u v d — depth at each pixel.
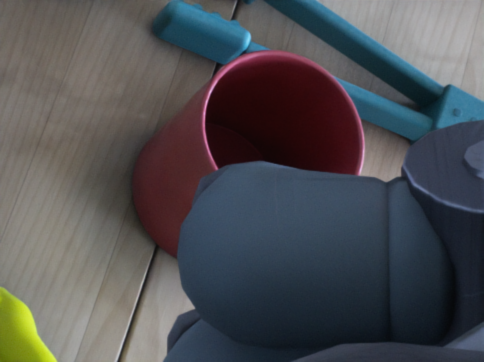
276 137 0.670
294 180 0.109
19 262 0.628
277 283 0.106
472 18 0.774
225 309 0.109
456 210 0.103
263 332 0.109
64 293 0.632
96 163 0.658
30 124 0.651
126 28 0.686
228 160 0.681
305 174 0.110
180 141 0.596
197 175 0.585
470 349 0.052
